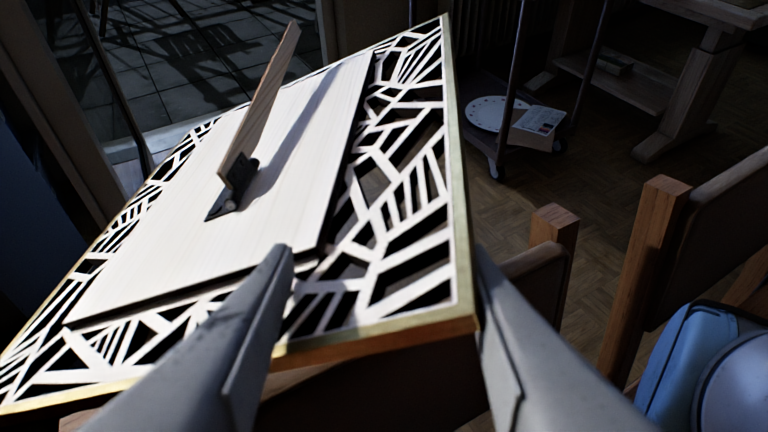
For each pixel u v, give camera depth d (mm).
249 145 181
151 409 65
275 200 156
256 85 2456
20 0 739
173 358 76
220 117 300
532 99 1998
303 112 214
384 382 342
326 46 2153
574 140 2008
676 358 231
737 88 2313
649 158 1851
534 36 2682
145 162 1774
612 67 2058
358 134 180
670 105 1826
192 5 3417
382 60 236
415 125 162
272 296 97
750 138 1990
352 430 358
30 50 774
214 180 198
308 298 118
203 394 68
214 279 136
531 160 1911
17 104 1564
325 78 241
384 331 96
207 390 69
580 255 1526
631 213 1665
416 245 112
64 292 191
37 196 1105
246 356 79
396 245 120
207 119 2217
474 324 91
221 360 76
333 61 2218
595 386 70
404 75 210
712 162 1872
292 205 148
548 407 66
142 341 143
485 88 2108
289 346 105
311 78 253
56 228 1155
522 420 70
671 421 218
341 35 2100
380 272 111
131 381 122
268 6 3346
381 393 347
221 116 299
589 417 64
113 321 152
